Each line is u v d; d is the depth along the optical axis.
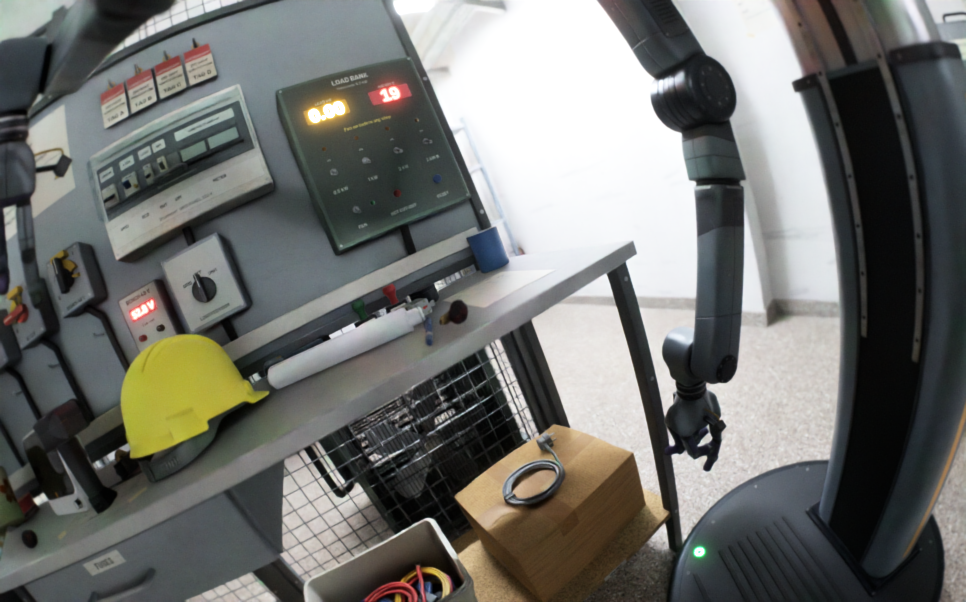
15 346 0.442
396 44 0.858
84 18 0.110
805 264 1.349
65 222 0.521
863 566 0.289
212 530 0.349
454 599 0.577
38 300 0.244
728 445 1.050
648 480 1.099
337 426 0.411
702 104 0.398
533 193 2.944
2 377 0.421
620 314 0.655
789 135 1.162
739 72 1.210
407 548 0.801
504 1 2.091
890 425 0.269
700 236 0.498
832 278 1.239
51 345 0.491
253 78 0.709
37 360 0.488
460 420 1.147
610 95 1.890
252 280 0.749
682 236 1.952
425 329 0.561
